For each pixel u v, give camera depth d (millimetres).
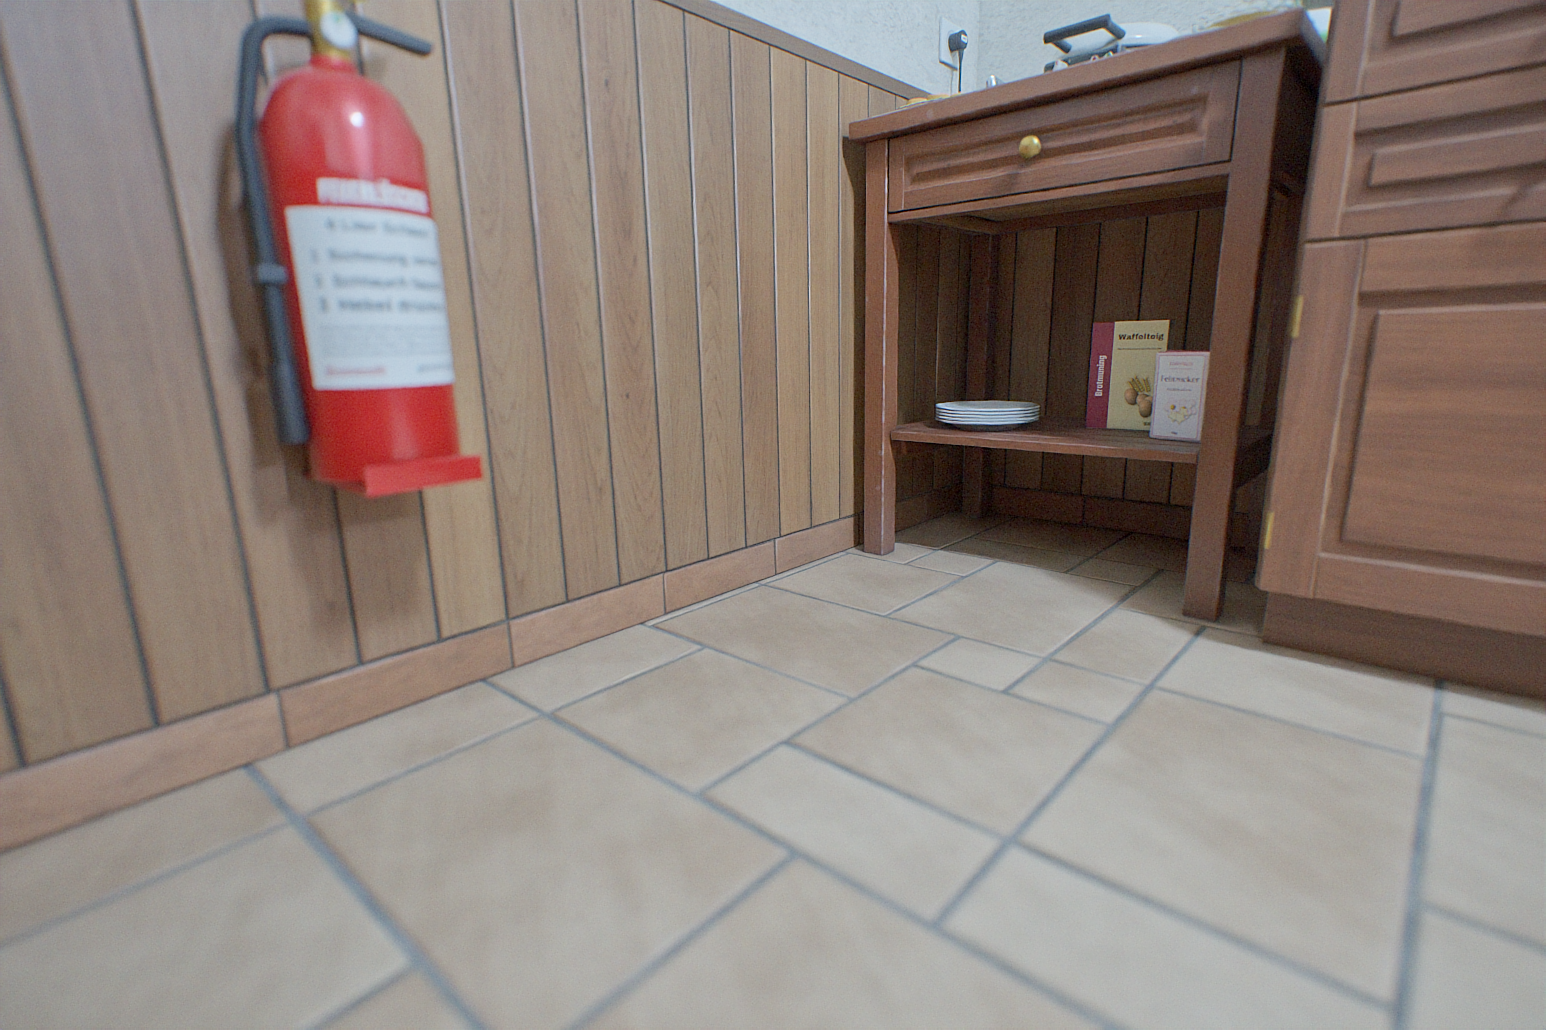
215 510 818
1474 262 876
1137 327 1487
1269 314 1541
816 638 1201
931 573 1518
